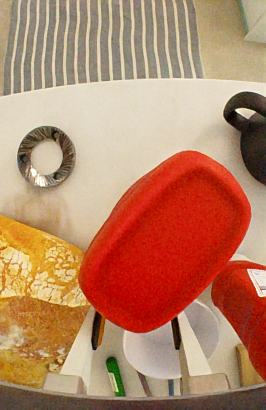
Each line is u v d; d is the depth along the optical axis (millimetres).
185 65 931
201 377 74
